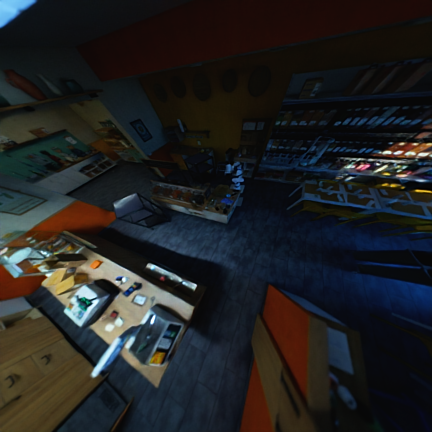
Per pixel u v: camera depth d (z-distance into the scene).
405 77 1.268
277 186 3.305
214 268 2.138
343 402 0.788
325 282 1.832
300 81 1.714
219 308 1.776
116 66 1.689
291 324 1.070
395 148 1.857
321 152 2.076
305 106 1.763
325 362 0.766
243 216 2.789
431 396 1.170
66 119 3.808
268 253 2.198
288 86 1.795
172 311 1.178
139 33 1.321
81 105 3.499
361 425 0.735
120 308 1.242
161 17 1.174
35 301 2.121
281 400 0.806
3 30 0.994
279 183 3.374
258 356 1.251
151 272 1.620
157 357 0.938
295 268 1.996
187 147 3.753
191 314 1.148
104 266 1.552
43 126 3.489
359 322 1.532
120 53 1.538
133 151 4.418
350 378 0.842
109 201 3.721
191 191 2.293
